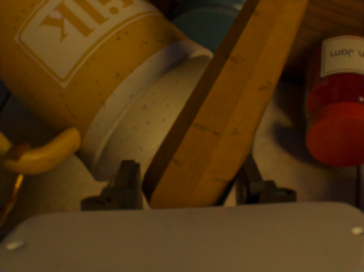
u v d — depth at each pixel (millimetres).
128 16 277
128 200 204
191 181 213
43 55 269
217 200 217
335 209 157
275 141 507
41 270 120
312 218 149
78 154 276
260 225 143
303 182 483
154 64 262
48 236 142
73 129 265
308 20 514
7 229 386
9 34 278
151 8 293
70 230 146
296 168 492
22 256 129
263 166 485
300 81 560
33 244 137
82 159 274
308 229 139
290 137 514
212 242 132
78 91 263
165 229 143
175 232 140
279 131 516
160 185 216
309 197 474
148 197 220
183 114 221
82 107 262
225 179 216
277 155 497
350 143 454
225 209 163
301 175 488
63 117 269
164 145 223
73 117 265
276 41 209
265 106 218
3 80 295
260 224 144
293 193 195
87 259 125
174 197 215
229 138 212
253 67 209
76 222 154
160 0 531
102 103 258
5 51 281
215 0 453
